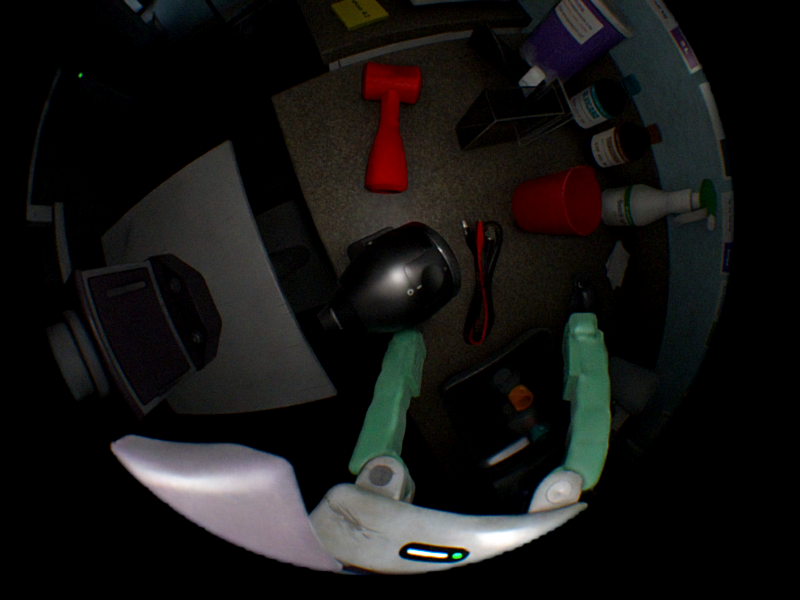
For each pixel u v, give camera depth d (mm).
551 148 292
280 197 1161
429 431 267
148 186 1108
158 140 1121
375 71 230
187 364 221
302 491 1068
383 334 270
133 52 837
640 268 272
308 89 275
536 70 236
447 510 975
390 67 234
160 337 199
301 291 1138
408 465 1135
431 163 280
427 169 279
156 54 1072
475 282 278
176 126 1133
